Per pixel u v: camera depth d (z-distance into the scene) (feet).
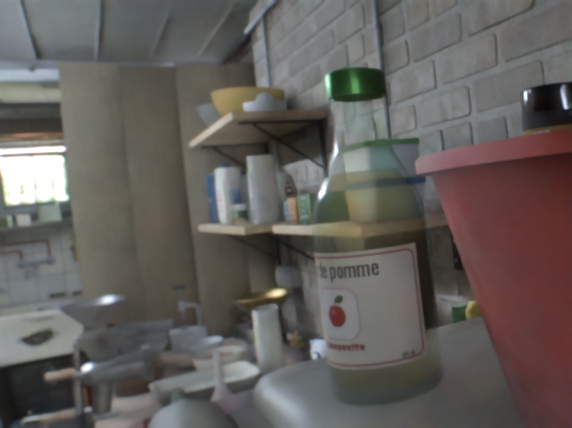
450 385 1.057
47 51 8.545
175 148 7.430
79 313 5.647
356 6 5.134
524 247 0.615
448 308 4.297
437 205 4.292
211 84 7.726
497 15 3.502
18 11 6.788
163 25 8.036
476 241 0.701
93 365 4.888
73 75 6.797
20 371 11.710
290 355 6.443
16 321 10.247
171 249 7.340
